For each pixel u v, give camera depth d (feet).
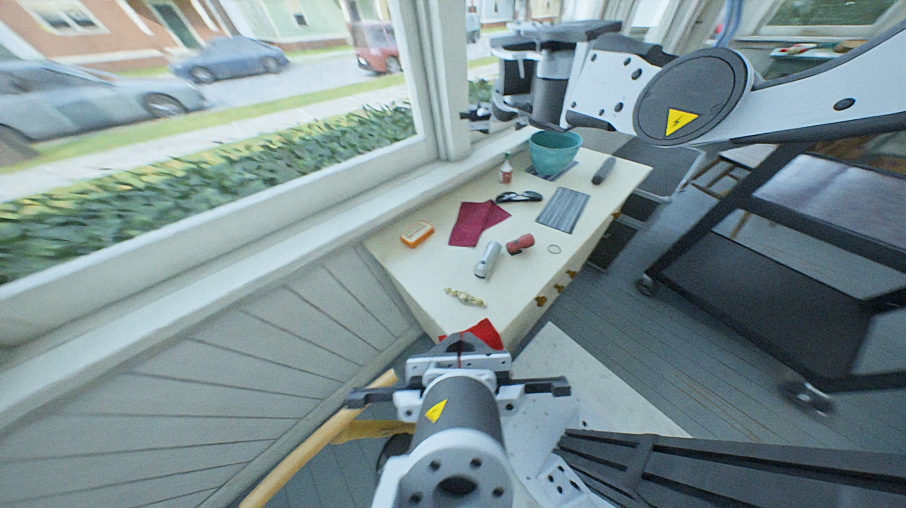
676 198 5.791
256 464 2.378
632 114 0.550
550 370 1.812
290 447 2.656
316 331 2.011
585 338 3.456
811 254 4.392
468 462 0.331
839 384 2.366
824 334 2.780
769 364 3.118
